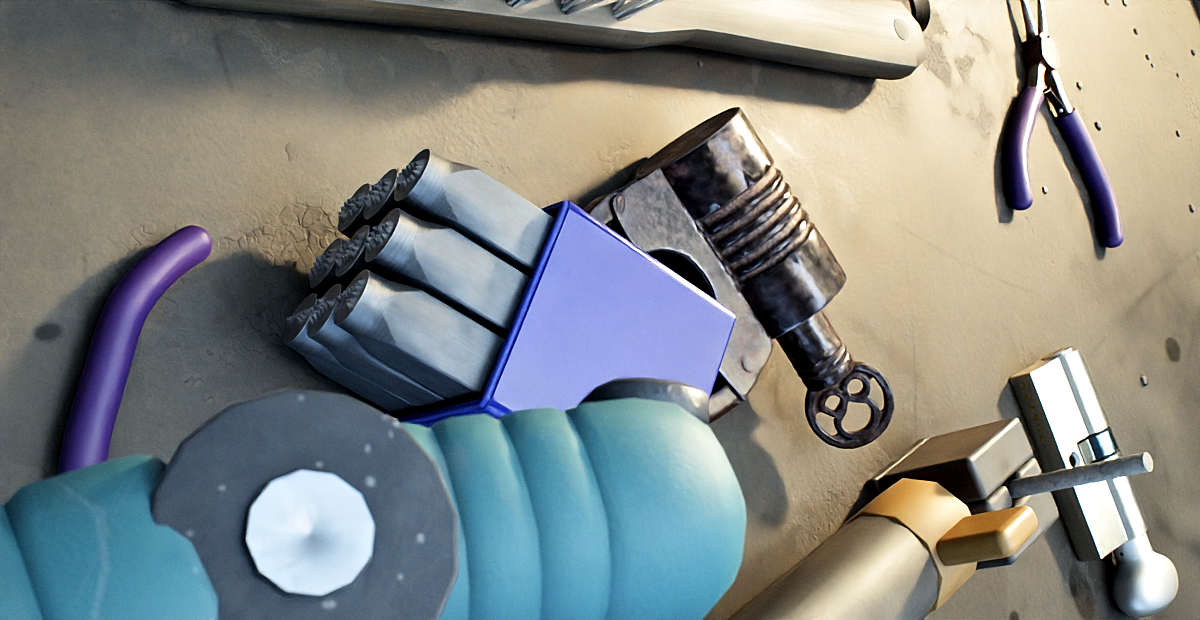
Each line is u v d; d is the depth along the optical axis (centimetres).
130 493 5.9
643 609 6.7
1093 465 37.1
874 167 45.8
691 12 38.3
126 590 5.6
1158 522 52.1
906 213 46.3
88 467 5.9
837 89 45.7
